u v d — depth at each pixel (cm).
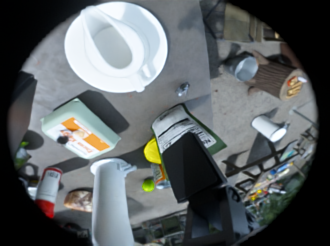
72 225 331.4
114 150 42.4
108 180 38.3
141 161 49.8
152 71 26.9
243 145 254.4
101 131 28.9
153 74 27.2
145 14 19.7
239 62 111.6
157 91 32.4
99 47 21.4
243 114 190.8
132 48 17.4
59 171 41.4
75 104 25.0
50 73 23.5
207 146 24.4
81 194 51.1
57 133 25.3
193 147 7.7
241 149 263.5
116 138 33.4
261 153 309.8
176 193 7.5
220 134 209.1
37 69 22.2
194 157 7.4
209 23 100.9
